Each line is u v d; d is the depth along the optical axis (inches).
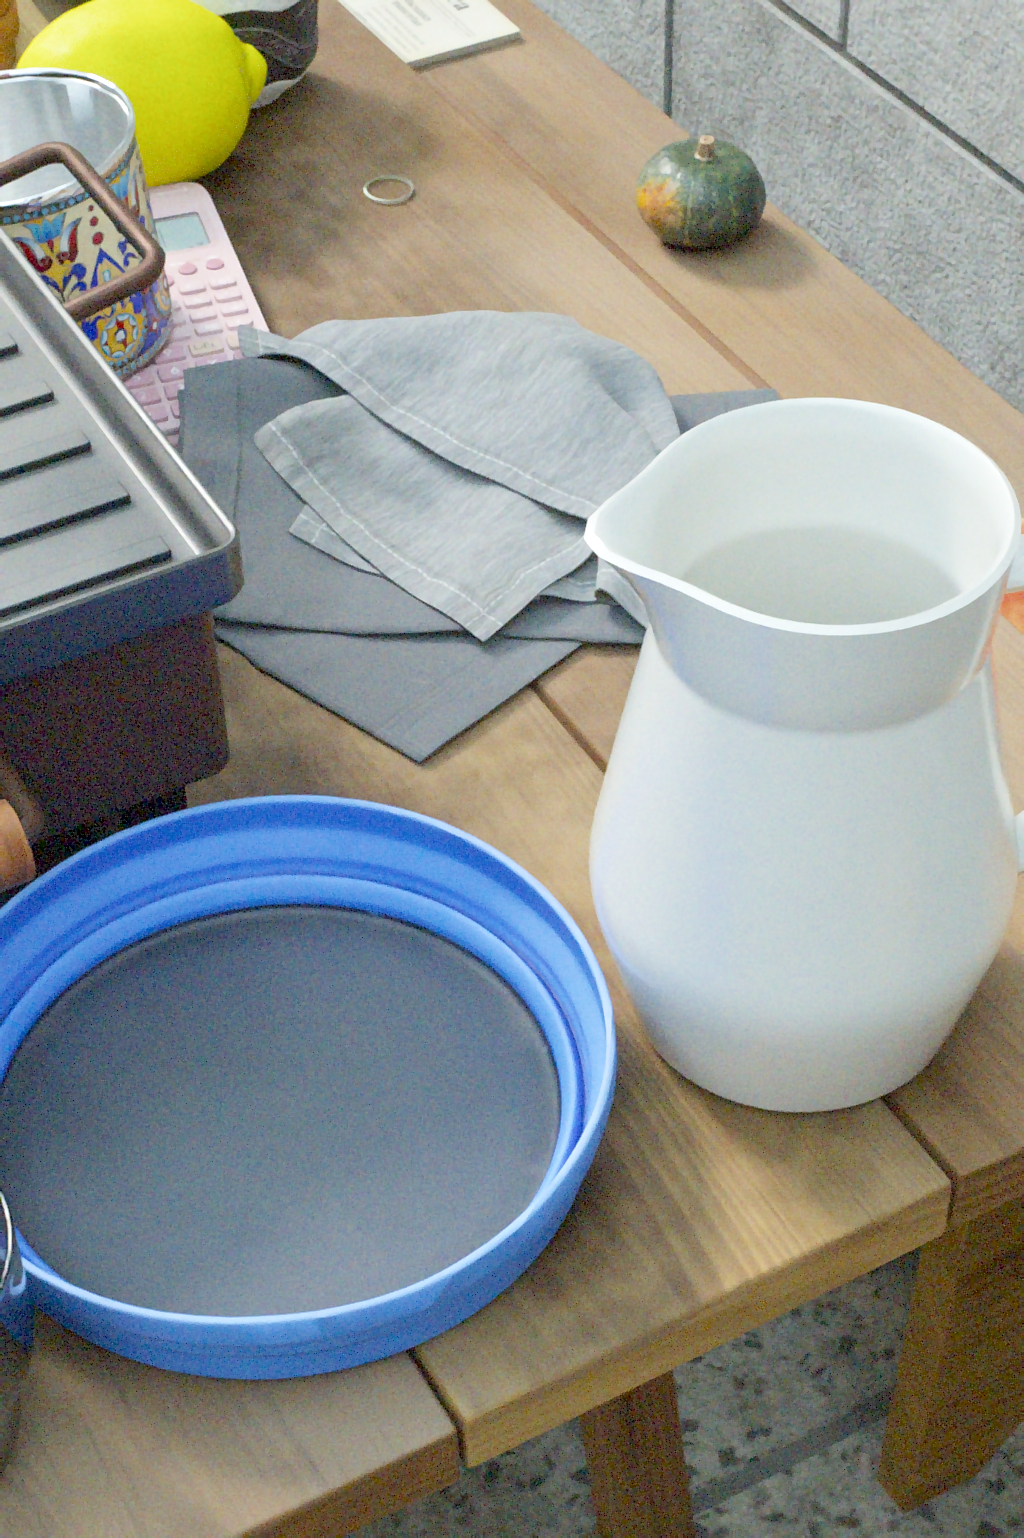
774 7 64.93
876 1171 28.09
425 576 34.68
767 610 28.28
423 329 37.08
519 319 37.26
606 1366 26.71
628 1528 47.87
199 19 40.55
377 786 32.32
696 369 38.38
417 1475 26.05
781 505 27.08
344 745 32.84
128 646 28.35
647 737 26.33
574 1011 29.01
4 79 37.41
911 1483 57.08
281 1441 25.87
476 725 33.12
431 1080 28.79
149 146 40.39
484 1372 26.40
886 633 23.99
